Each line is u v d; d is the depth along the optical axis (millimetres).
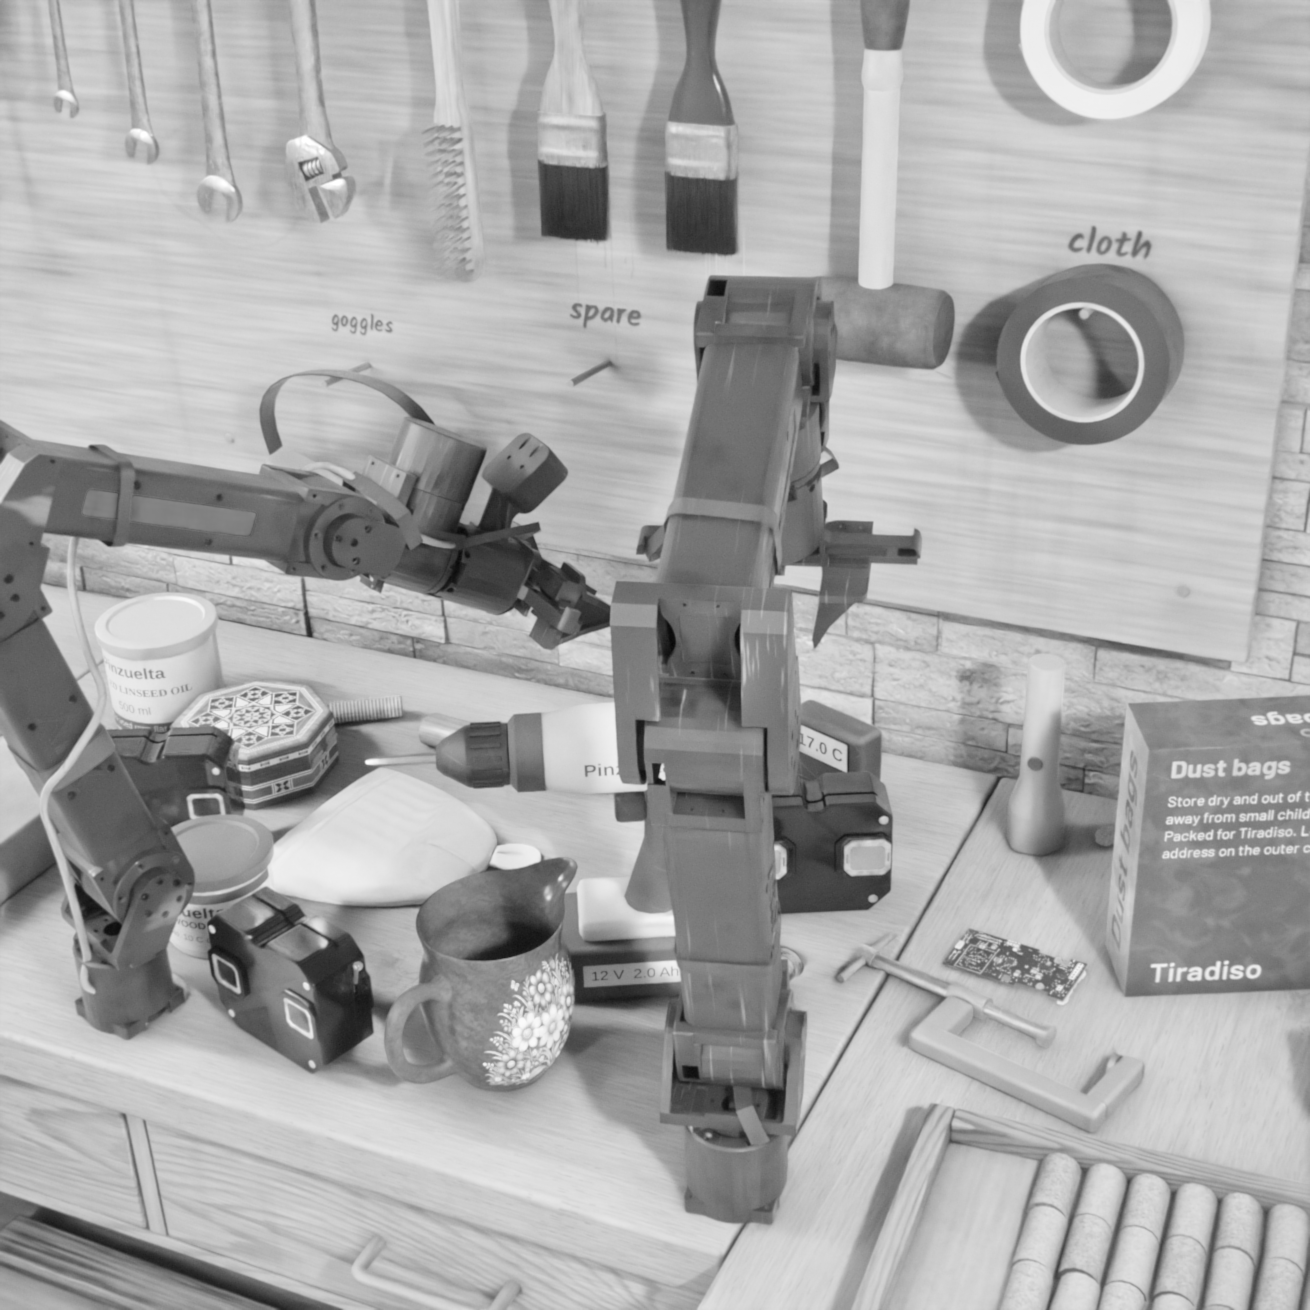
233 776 1583
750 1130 1207
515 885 1355
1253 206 1346
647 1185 1267
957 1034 1378
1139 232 1385
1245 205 1348
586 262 1576
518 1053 1309
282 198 1668
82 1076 1402
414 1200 1312
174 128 1681
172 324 1777
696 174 1449
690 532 1021
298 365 1740
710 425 1072
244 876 1455
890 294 1422
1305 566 1487
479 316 1640
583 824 1618
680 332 1570
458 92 1510
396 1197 1318
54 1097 1459
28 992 1458
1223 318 1389
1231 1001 1400
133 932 1368
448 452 1411
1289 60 1295
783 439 1065
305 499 1348
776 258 1508
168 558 1964
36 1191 1530
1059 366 1454
